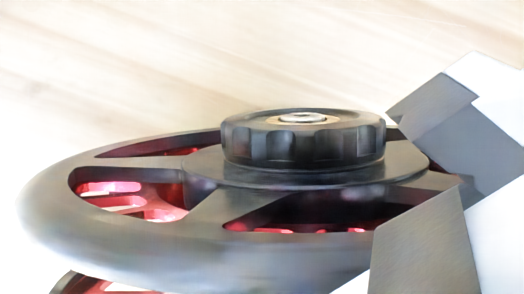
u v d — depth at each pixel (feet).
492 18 0.534
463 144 0.232
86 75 0.482
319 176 0.305
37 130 0.486
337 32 0.511
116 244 0.236
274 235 0.232
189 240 0.230
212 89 0.504
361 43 0.518
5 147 0.484
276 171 0.312
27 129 0.484
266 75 0.509
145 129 0.502
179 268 0.221
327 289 0.211
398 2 0.515
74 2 0.467
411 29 0.523
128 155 0.413
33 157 0.490
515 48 0.546
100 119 0.493
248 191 0.292
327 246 0.220
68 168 0.349
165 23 0.483
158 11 0.480
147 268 0.225
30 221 0.274
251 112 0.362
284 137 0.309
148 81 0.492
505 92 0.211
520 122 0.216
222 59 0.499
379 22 0.516
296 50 0.509
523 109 0.207
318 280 0.211
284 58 0.508
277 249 0.220
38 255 0.512
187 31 0.488
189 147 0.452
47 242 0.257
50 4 0.464
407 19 0.520
